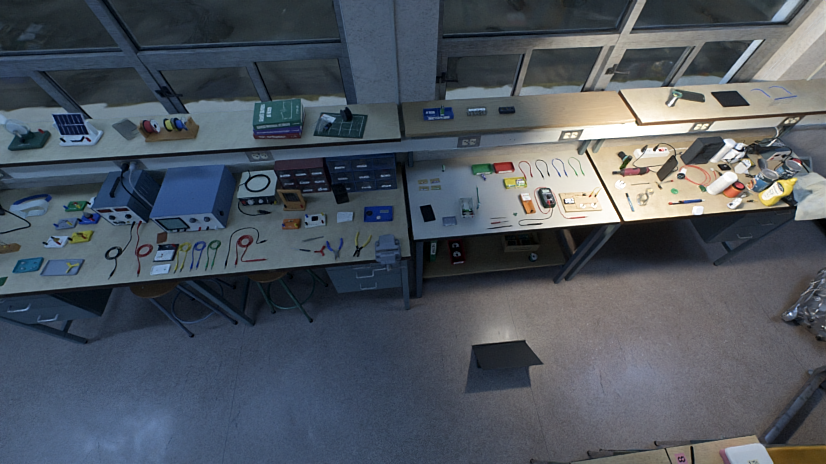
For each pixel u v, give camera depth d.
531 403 2.203
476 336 2.428
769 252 2.864
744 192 2.007
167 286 1.904
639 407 2.204
